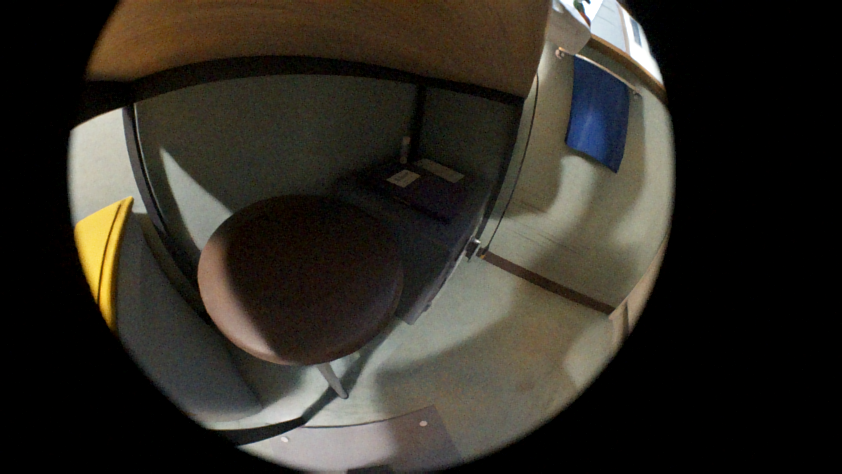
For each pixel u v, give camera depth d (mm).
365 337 148
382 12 110
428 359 374
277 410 164
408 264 423
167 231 227
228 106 308
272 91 371
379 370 347
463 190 519
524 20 61
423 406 222
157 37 51
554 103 426
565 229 462
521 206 599
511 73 213
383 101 651
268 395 202
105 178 93
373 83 587
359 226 297
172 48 90
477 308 528
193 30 78
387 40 200
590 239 368
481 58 190
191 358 101
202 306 330
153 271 153
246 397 142
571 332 259
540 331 348
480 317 490
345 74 452
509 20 70
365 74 499
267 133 399
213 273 167
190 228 298
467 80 506
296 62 348
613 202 283
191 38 91
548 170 498
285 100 403
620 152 225
